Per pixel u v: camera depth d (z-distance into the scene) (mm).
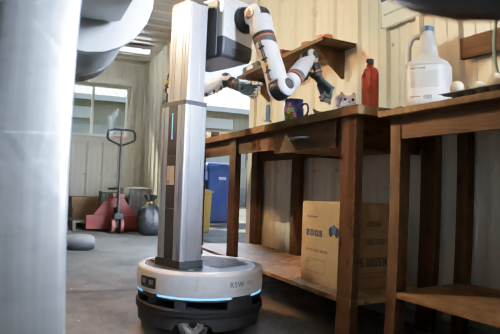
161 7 4827
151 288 1805
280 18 3354
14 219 210
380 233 1980
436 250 1911
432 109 1453
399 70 2233
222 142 2975
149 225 5336
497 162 1718
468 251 1756
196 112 1899
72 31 223
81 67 598
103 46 504
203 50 1943
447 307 1387
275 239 3285
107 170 6930
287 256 2852
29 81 213
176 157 1885
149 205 5427
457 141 1803
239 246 3267
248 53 2018
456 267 1774
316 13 2930
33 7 214
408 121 1587
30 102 213
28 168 213
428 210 1943
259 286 1928
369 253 1952
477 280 1770
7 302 207
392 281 1611
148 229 5336
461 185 1776
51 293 216
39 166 215
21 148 212
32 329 211
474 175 1812
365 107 1716
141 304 1847
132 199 5925
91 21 499
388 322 1613
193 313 1740
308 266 2112
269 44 1865
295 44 3138
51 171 217
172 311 1751
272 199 3313
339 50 2594
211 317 1748
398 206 1607
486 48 1725
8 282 208
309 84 2976
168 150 1926
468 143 1766
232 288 1789
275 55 1861
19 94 211
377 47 2384
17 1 211
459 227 1774
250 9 1896
